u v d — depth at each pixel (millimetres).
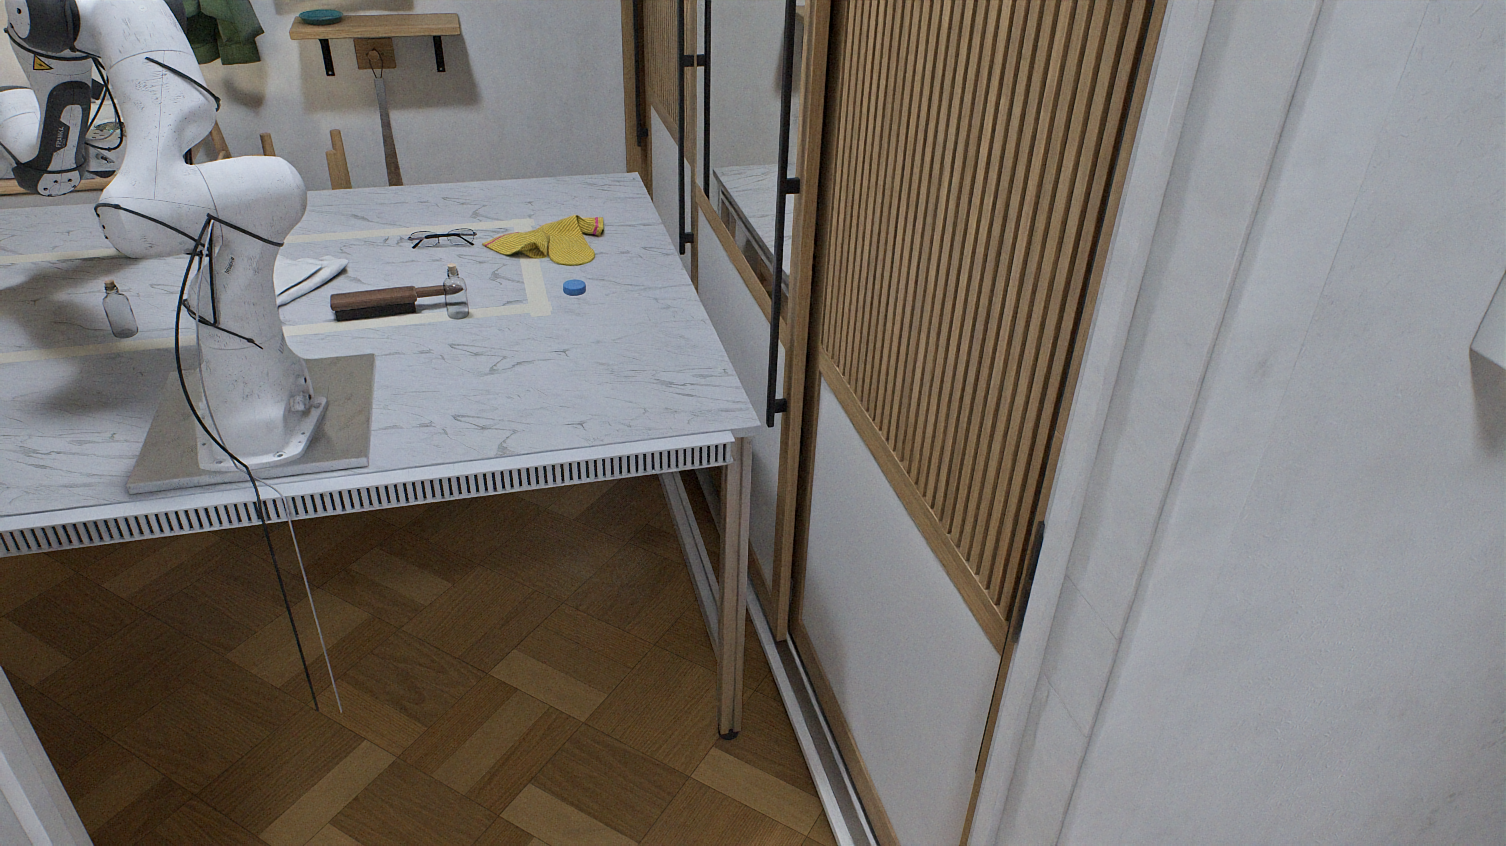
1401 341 736
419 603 2344
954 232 1223
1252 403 708
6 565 2401
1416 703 1025
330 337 1827
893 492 1519
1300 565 848
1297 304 669
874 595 1654
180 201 1343
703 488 2603
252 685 2128
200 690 2112
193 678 2138
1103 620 849
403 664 2190
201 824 1857
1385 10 568
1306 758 1026
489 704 2108
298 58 2815
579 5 2934
